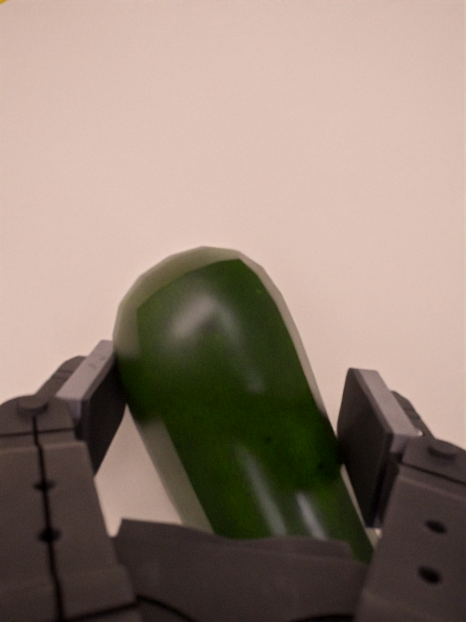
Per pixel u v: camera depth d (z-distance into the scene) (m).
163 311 0.105
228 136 0.167
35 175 0.158
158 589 0.057
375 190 0.172
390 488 0.098
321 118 0.172
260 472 0.110
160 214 0.162
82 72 0.163
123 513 0.152
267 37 0.172
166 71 0.167
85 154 0.161
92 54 0.164
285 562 0.063
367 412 0.113
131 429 0.155
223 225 0.164
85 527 0.056
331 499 0.118
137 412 0.114
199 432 0.107
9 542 0.053
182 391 0.106
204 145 0.166
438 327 0.171
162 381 0.106
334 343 0.165
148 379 0.107
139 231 0.161
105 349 0.123
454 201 0.176
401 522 0.064
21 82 0.160
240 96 0.169
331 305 0.166
